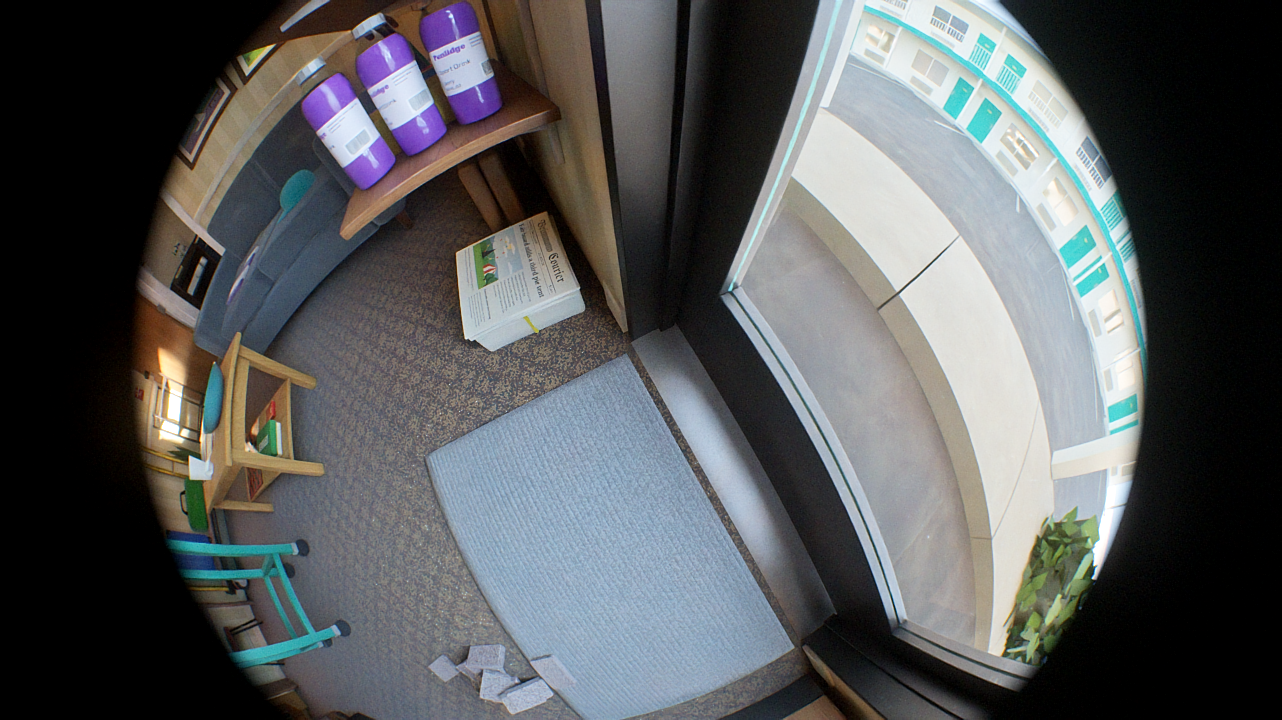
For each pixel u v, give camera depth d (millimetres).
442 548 516
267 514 437
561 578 502
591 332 694
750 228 288
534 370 666
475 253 655
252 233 424
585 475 581
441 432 616
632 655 428
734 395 548
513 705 298
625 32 119
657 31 124
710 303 461
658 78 168
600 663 418
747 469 576
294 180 391
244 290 367
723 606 468
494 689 320
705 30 122
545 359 674
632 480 575
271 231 459
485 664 354
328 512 509
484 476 577
